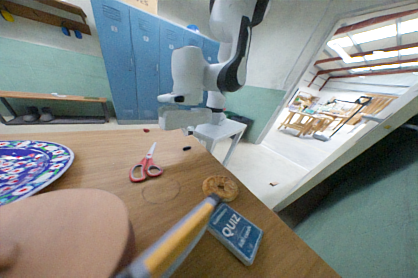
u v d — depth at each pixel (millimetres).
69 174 279
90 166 310
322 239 420
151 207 241
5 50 1320
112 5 1199
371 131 533
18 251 99
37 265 104
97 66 1720
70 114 1915
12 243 100
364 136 555
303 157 2006
